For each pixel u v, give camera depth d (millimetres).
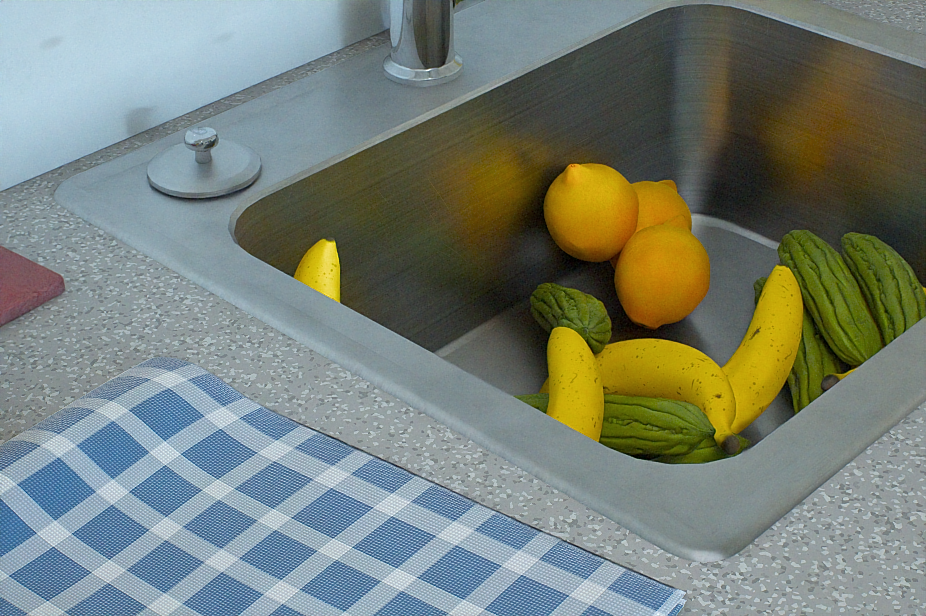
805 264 1138
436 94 1108
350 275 1079
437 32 1107
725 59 1251
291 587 711
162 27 1054
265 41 1121
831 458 782
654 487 768
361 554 728
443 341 1166
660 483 771
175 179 1000
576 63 1177
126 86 1051
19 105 998
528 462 783
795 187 1249
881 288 1112
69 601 705
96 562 725
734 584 718
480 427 805
